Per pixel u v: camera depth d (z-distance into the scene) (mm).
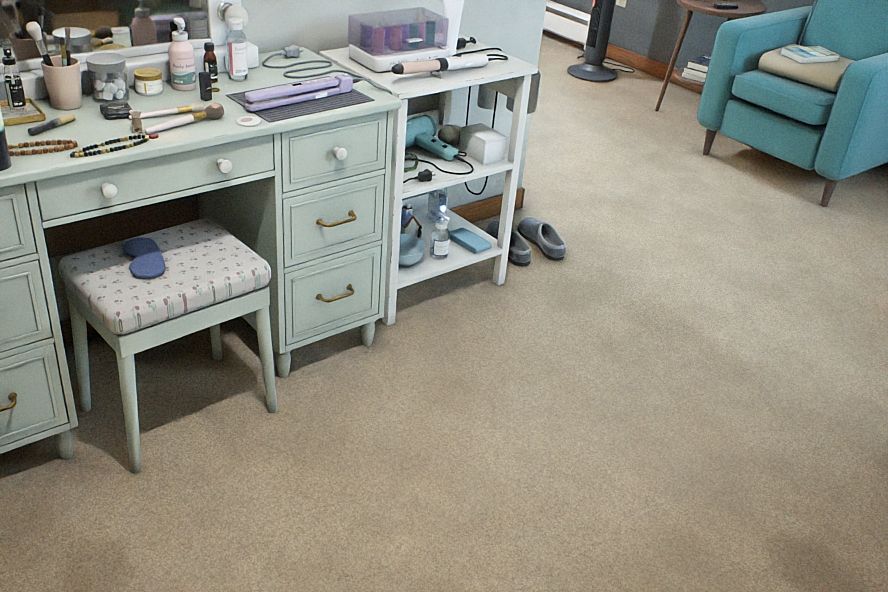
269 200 2193
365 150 2268
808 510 2205
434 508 2115
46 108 2026
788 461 2353
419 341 2688
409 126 2762
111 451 2198
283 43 2532
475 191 3309
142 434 2257
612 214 3516
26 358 1949
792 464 2344
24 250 1834
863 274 3250
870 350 2830
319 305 2416
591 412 2463
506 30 3037
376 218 2395
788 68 3680
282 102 2127
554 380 2574
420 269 2772
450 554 2001
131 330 1951
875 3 3699
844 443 2433
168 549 1956
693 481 2261
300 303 2370
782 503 2219
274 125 2051
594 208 3550
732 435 2425
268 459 2214
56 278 2432
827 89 3610
